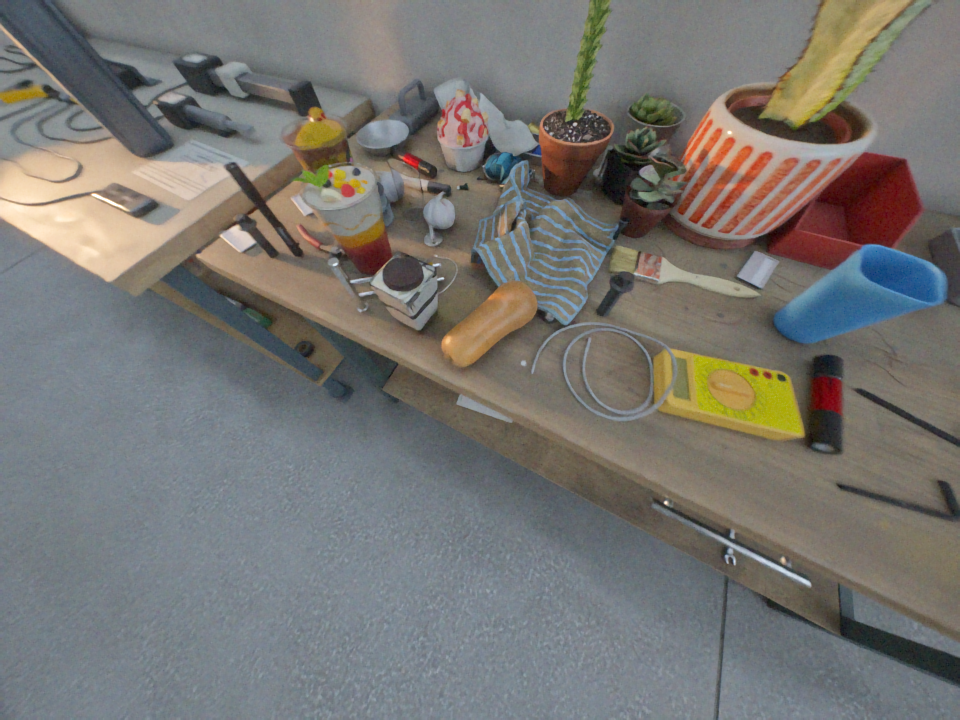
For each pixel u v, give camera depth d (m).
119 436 1.183
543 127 0.414
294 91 0.628
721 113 0.328
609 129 0.409
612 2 0.417
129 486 1.088
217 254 0.447
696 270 0.394
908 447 0.278
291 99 0.659
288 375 1.288
